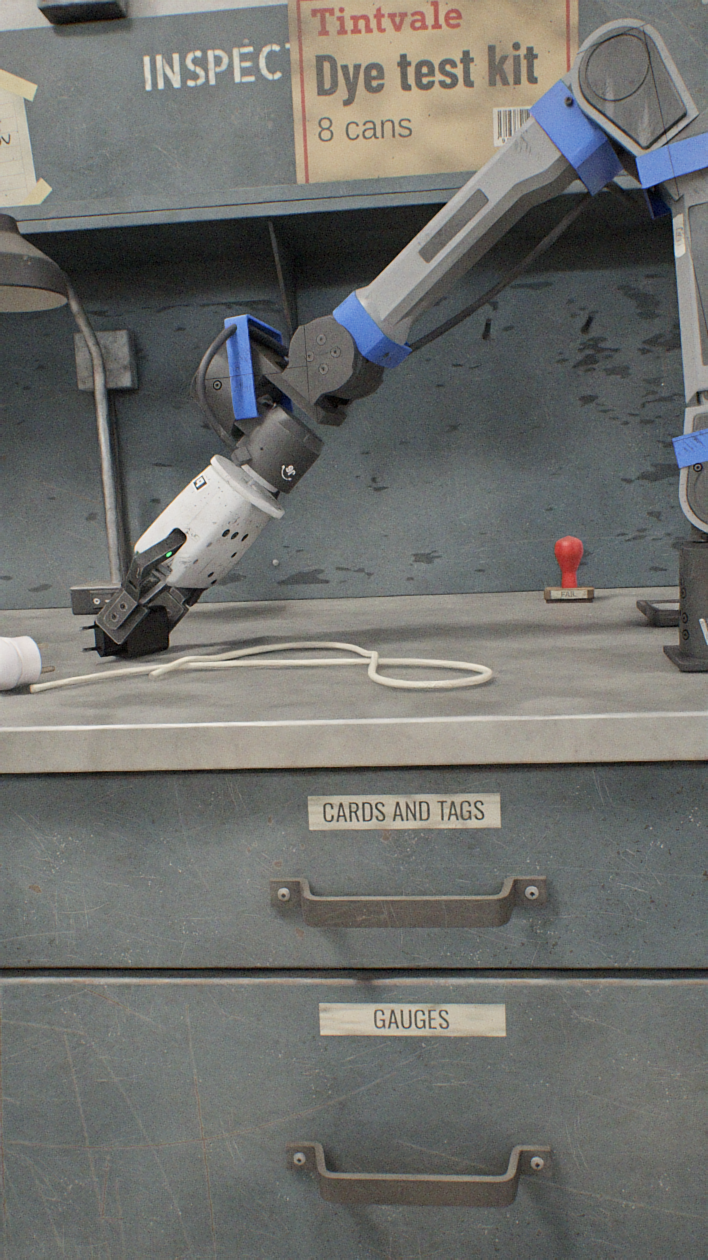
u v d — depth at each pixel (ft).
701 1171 2.027
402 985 2.025
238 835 2.007
